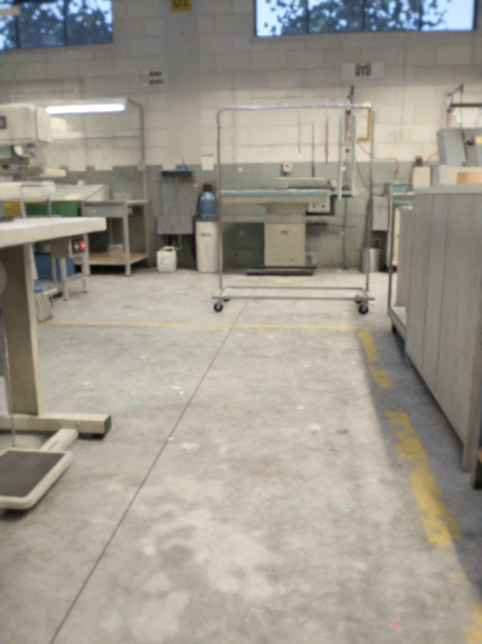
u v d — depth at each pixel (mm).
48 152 6542
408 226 3786
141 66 6207
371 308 4112
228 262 6586
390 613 1101
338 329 3477
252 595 1158
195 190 6424
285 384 2472
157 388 2435
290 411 2161
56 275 4536
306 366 2729
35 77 6368
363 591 1165
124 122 6366
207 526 1408
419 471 1676
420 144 6050
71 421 1921
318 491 1571
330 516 1446
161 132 6344
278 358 2869
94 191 6119
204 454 1806
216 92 6177
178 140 6339
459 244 1778
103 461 1762
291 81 6061
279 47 5997
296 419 2083
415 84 5923
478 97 5875
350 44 5908
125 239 5806
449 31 5748
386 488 1581
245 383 2490
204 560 1274
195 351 3013
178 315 3933
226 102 6189
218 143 3946
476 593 1151
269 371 2658
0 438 1934
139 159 6440
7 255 1861
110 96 6319
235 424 2043
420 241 2397
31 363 1939
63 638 1043
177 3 6013
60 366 2765
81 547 1323
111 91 6306
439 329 2016
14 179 1528
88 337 3337
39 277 4554
